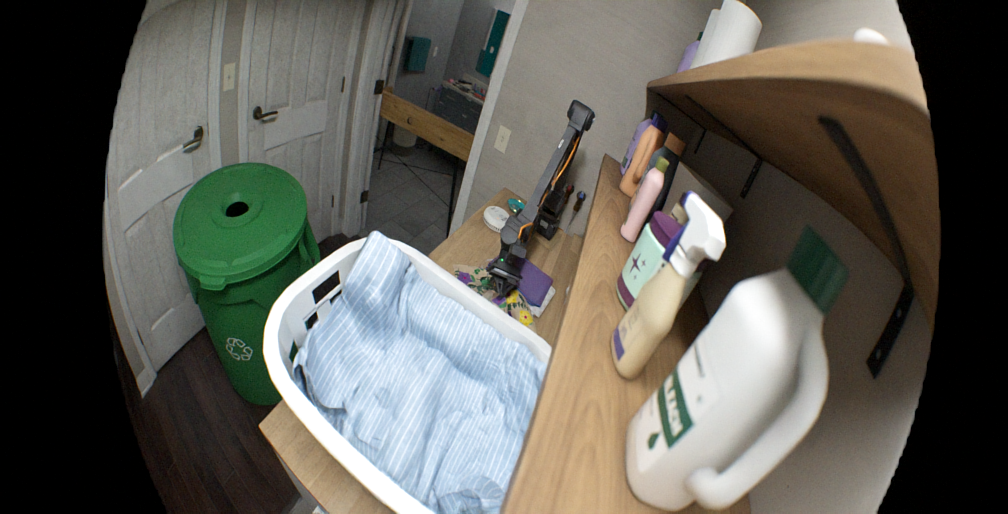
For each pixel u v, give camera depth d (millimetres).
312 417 288
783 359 154
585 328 417
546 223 1393
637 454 256
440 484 442
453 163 4059
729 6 605
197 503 447
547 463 249
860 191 155
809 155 240
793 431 129
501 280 935
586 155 1472
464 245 1139
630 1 1162
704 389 207
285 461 386
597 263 571
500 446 516
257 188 998
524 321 924
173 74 520
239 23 796
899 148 55
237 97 967
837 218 295
